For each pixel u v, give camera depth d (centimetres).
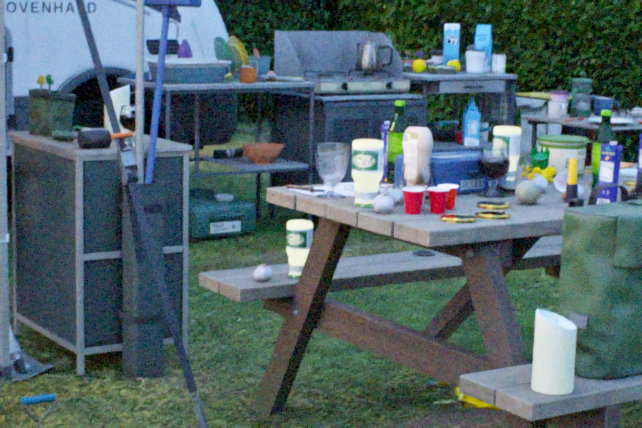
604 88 985.5
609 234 304.2
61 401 428.2
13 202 497.2
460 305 370.0
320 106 720.2
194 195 716.9
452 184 369.8
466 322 542.9
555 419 318.3
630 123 624.3
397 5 1168.5
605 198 353.2
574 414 312.8
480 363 339.9
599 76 991.8
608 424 304.8
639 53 946.2
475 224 327.1
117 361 474.6
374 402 436.0
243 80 691.4
